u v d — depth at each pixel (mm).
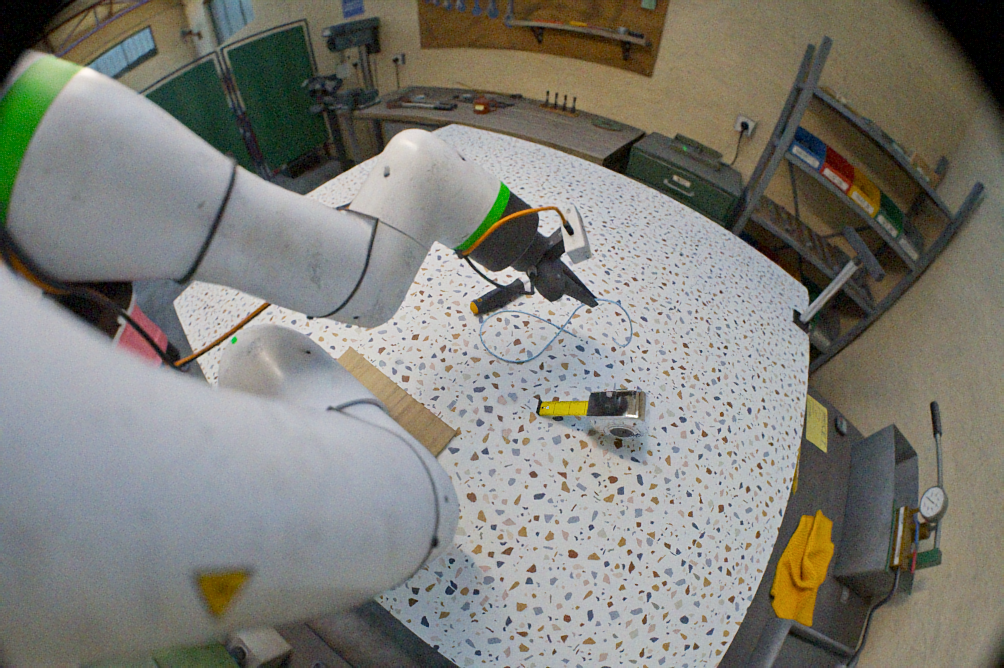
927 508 226
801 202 1000
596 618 371
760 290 687
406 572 167
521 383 539
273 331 279
